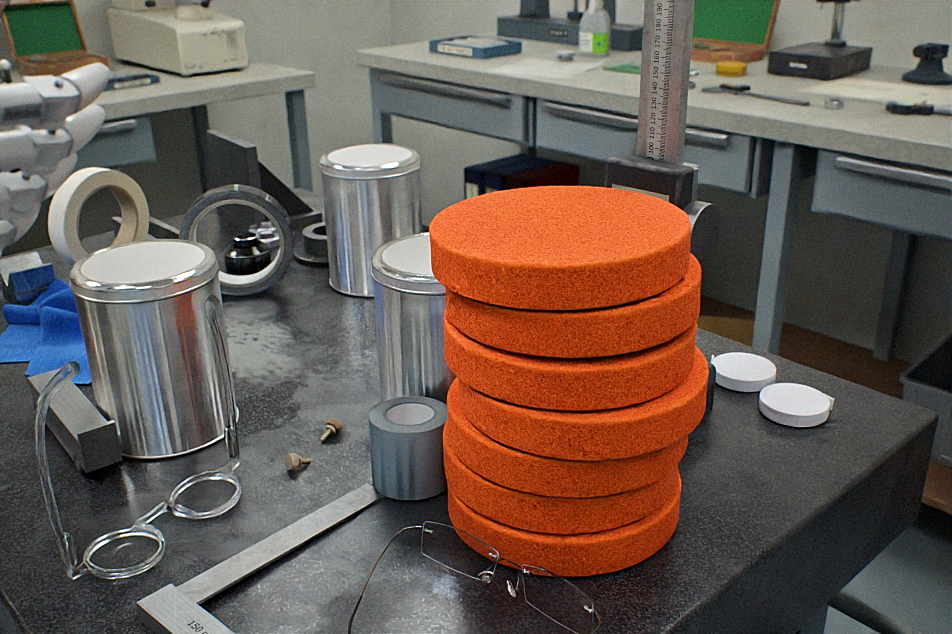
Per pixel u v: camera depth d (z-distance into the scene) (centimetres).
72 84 33.0
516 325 49.4
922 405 189.3
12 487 64.4
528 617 51.9
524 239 51.0
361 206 90.8
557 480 51.9
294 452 68.0
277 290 96.8
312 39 330.5
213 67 252.9
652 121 62.8
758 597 57.6
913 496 73.1
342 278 95.0
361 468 65.9
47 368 79.2
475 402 53.4
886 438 68.4
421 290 62.9
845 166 160.7
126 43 268.3
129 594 54.1
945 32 208.8
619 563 54.8
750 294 266.9
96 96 34.6
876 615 74.0
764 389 73.2
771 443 68.1
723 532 58.6
